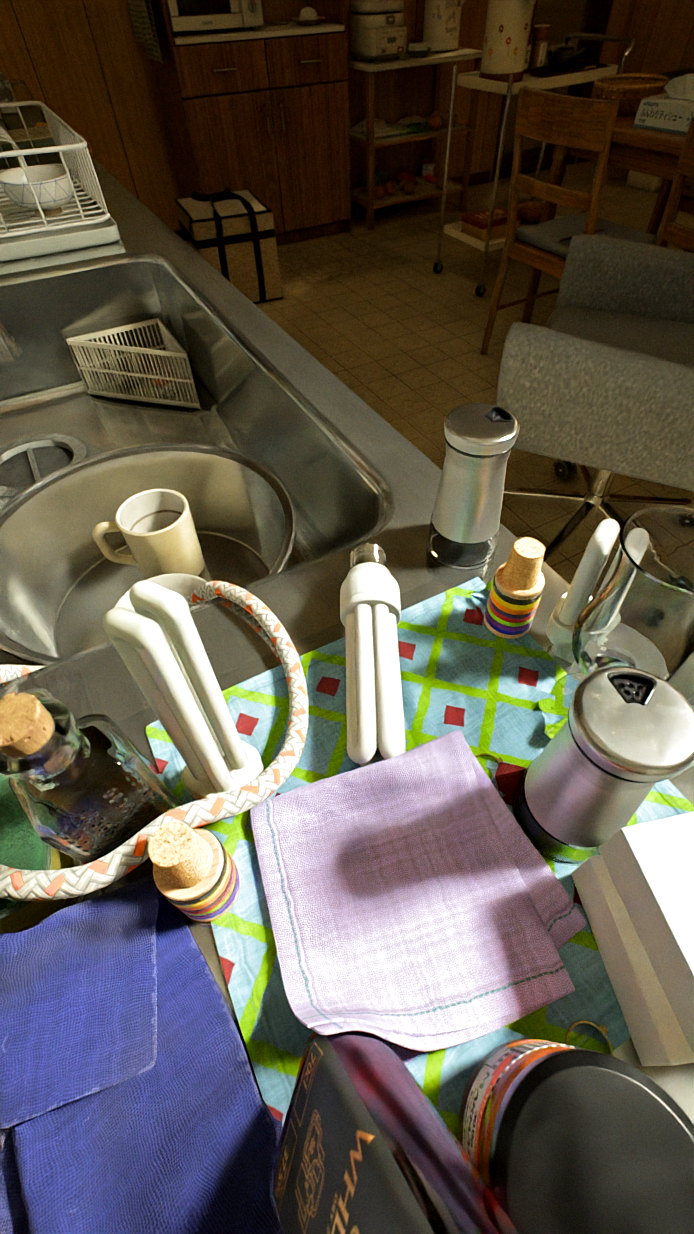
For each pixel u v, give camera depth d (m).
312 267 3.158
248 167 3.027
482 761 0.314
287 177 3.149
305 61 2.830
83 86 2.843
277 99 2.900
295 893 0.268
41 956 0.226
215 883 0.240
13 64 2.690
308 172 3.184
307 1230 0.163
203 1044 0.227
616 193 3.907
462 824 0.286
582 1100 0.161
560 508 1.741
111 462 0.657
